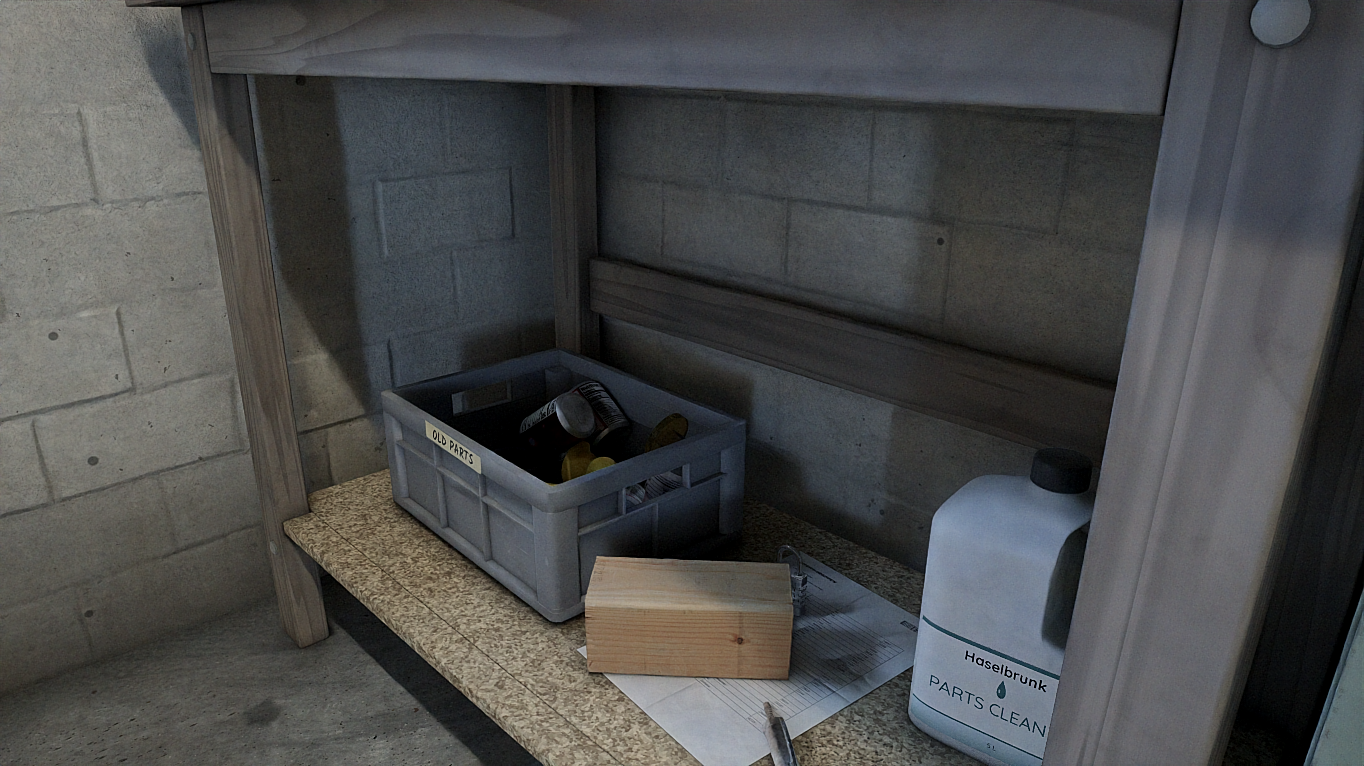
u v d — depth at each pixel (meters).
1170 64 0.322
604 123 1.442
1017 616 0.739
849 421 1.230
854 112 1.107
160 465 1.239
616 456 1.326
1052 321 0.990
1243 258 0.316
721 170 1.287
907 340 1.071
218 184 1.064
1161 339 0.344
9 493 1.113
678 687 0.900
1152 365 0.349
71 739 1.097
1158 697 0.378
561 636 0.979
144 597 1.267
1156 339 0.345
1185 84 0.316
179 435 1.247
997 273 1.024
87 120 1.073
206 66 1.005
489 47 0.614
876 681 0.910
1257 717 0.855
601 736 0.835
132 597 1.255
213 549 1.322
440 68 0.664
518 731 0.842
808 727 0.847
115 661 1.244
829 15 0.418
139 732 1.113
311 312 1.338
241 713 1.152
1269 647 0.832
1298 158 0.297
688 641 0.895
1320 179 0.294
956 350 1.028
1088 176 0.924
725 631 0.889
